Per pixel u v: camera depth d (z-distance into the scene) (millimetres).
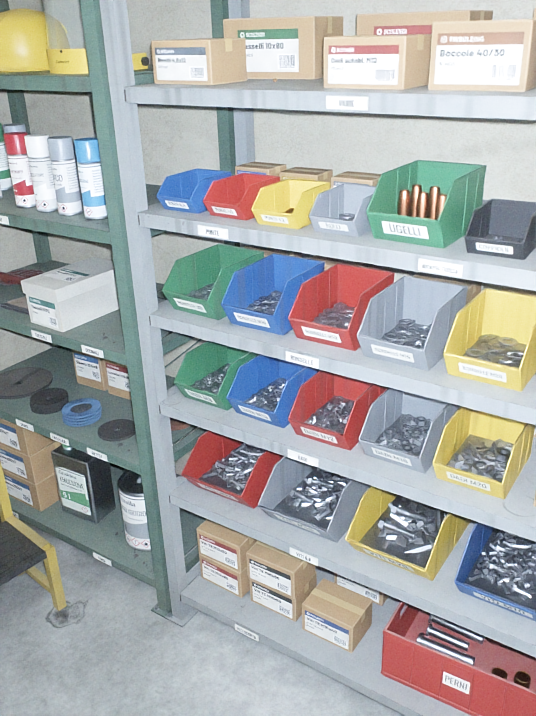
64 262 2687
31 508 2592
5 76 1739
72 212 1901
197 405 1870
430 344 1411
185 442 2162
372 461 1609
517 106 1113
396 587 1659
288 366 1926
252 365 1836
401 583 1670
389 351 1450
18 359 2760
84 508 2488
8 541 2231
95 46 1540
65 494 2513
